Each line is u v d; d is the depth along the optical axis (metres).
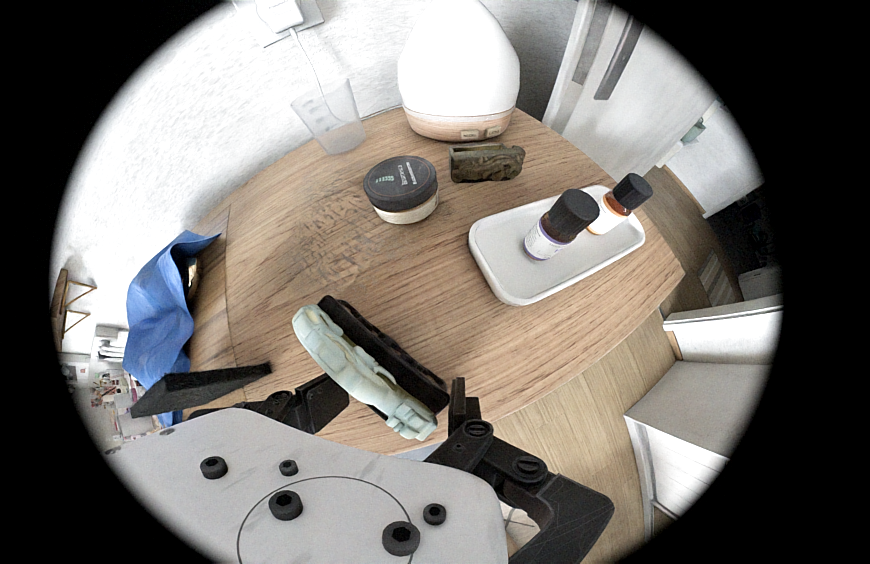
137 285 0.138
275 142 0.216
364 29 0.108
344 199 0.176
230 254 0.186
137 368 0.107
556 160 0.157
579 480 0.563
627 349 0.747
